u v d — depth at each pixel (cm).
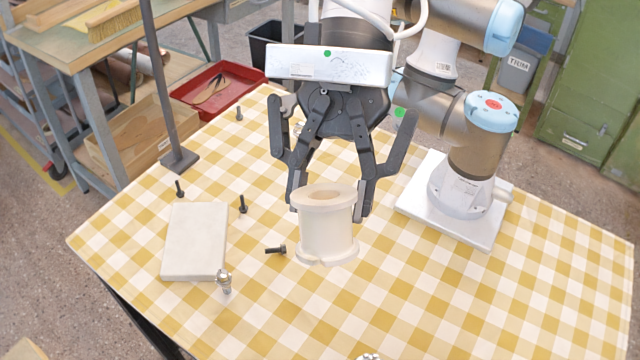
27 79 138.3
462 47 285.1
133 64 171.5
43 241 145.1
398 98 63.9
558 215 71.4
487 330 54.7
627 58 144.2
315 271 61.5
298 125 78.0
